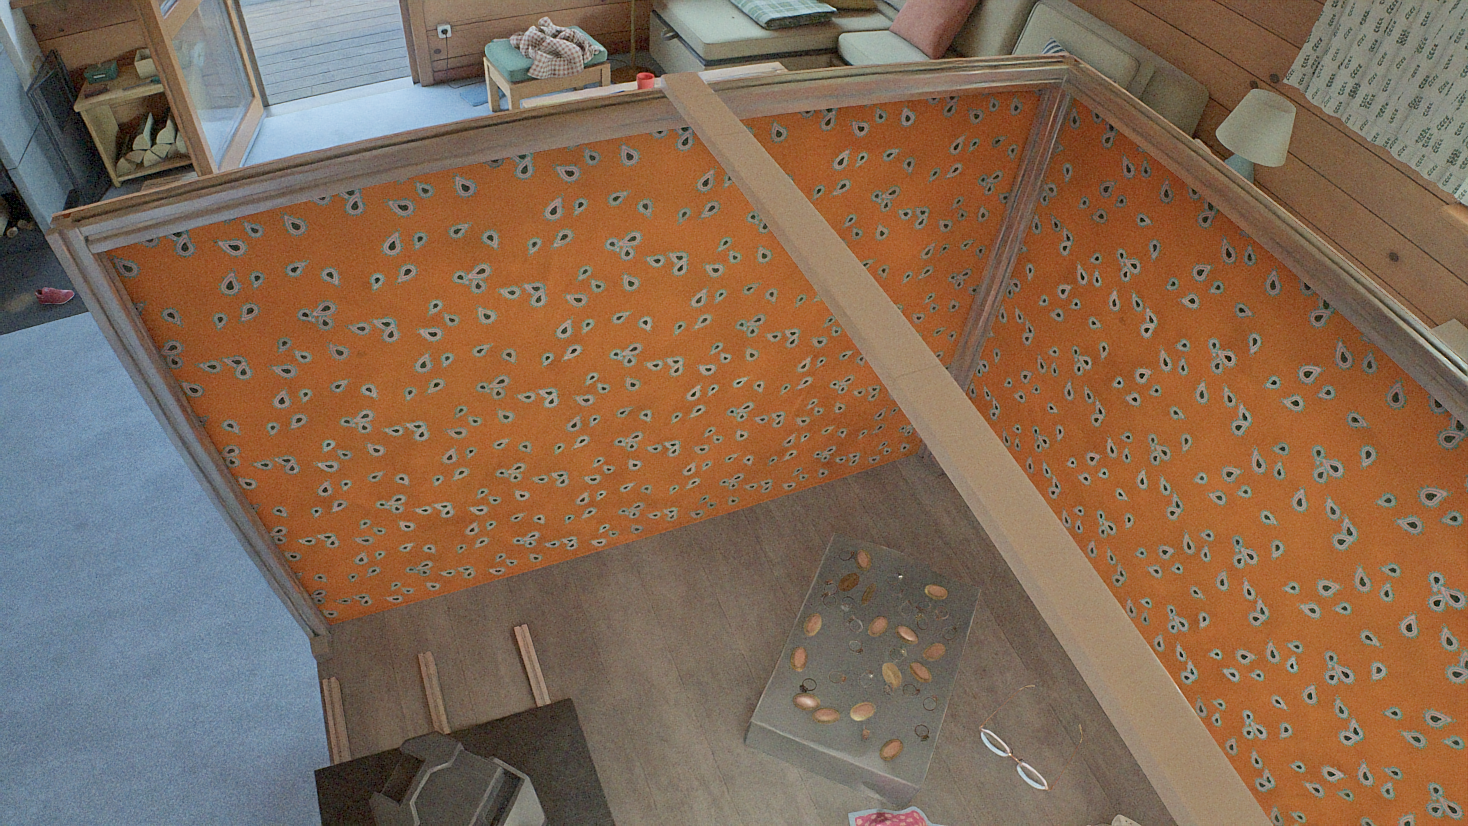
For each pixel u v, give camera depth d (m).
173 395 0.745
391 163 0.678
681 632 1.209
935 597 1.148
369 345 0.838
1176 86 2.771
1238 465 0.824
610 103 0.734
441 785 0.601
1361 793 0.724
